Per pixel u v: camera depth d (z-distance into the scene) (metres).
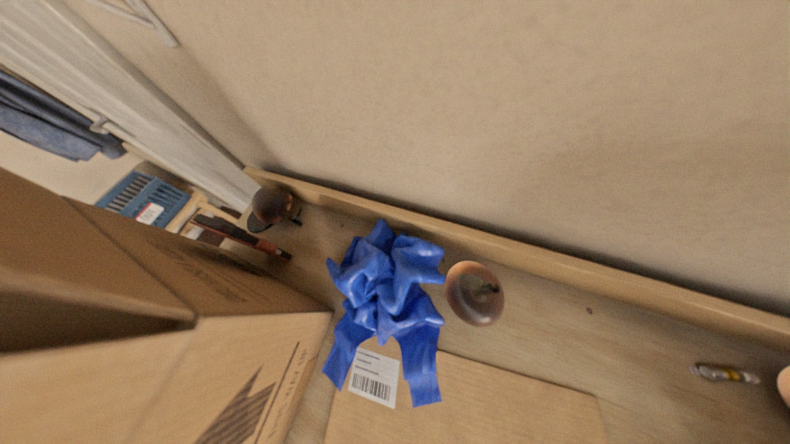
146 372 0.083
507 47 0.112
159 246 0.193
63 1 0.225
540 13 0.096
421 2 0.110
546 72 0.114
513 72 0.121
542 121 0.138
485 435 0.211
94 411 0.069
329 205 0.394
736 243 0.153
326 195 0.352
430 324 0.264
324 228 0.393
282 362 0.193
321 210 0.418
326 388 0.259
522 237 0.281
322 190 0.358
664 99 0.102
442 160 0.212
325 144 0.276
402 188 0.296
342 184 0.370
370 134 0.222
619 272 0.218
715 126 0.102
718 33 0.077
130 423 0.082
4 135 0.758
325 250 0.367
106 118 0.652
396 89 0.163
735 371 0.195
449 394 0.234
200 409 0.115
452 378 0.241
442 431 0.218
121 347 0.073
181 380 0.100
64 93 0.599
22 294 0.186
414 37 0.126
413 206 0.333
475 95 0.142
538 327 0.256
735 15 0.072
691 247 0.176
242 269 0.278
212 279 0.173
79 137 0.751
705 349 0.216
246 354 0.142
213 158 0.569
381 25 0.128
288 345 0.196
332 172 0.343
